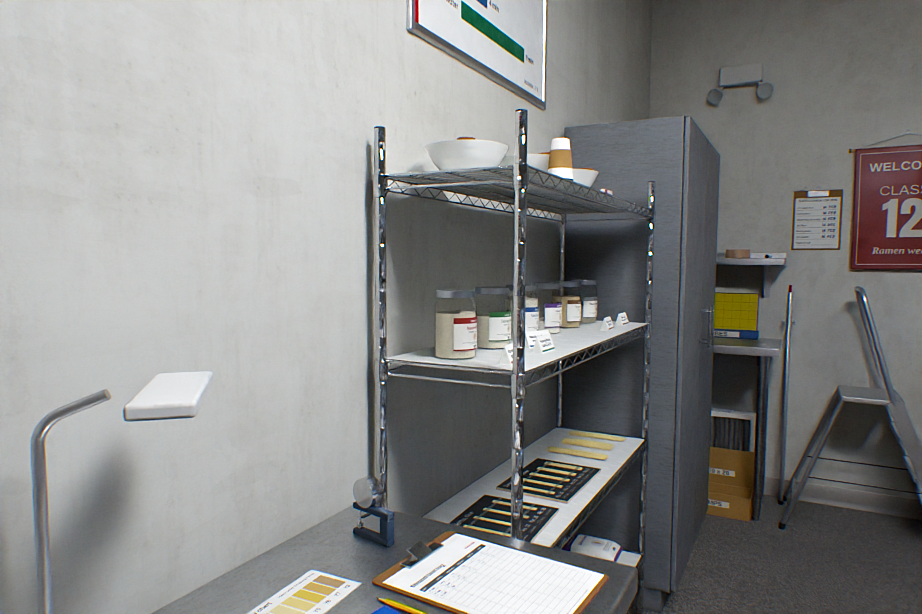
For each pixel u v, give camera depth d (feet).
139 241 2.959
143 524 3.038
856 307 10.869
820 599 8.073
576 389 8.042
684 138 7.249
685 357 7.581
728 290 11.827
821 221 11.020
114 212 2.846
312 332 4.038
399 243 4.867
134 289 2.947
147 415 2.135
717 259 11.151
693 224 7.709
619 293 7.698
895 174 10.411
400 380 4.957
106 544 2.877
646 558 7.755
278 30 3.675
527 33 6.849
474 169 4.047
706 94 11.784
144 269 2.988
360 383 4.504
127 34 2.866
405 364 4.405
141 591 3.043
